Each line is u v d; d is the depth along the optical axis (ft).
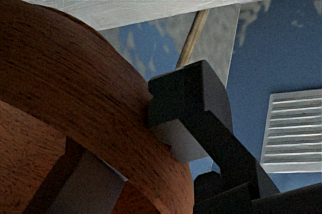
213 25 5.804
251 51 5.902
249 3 6.156
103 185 0.522
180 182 0.524
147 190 0.480
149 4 0.931
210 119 0.463
